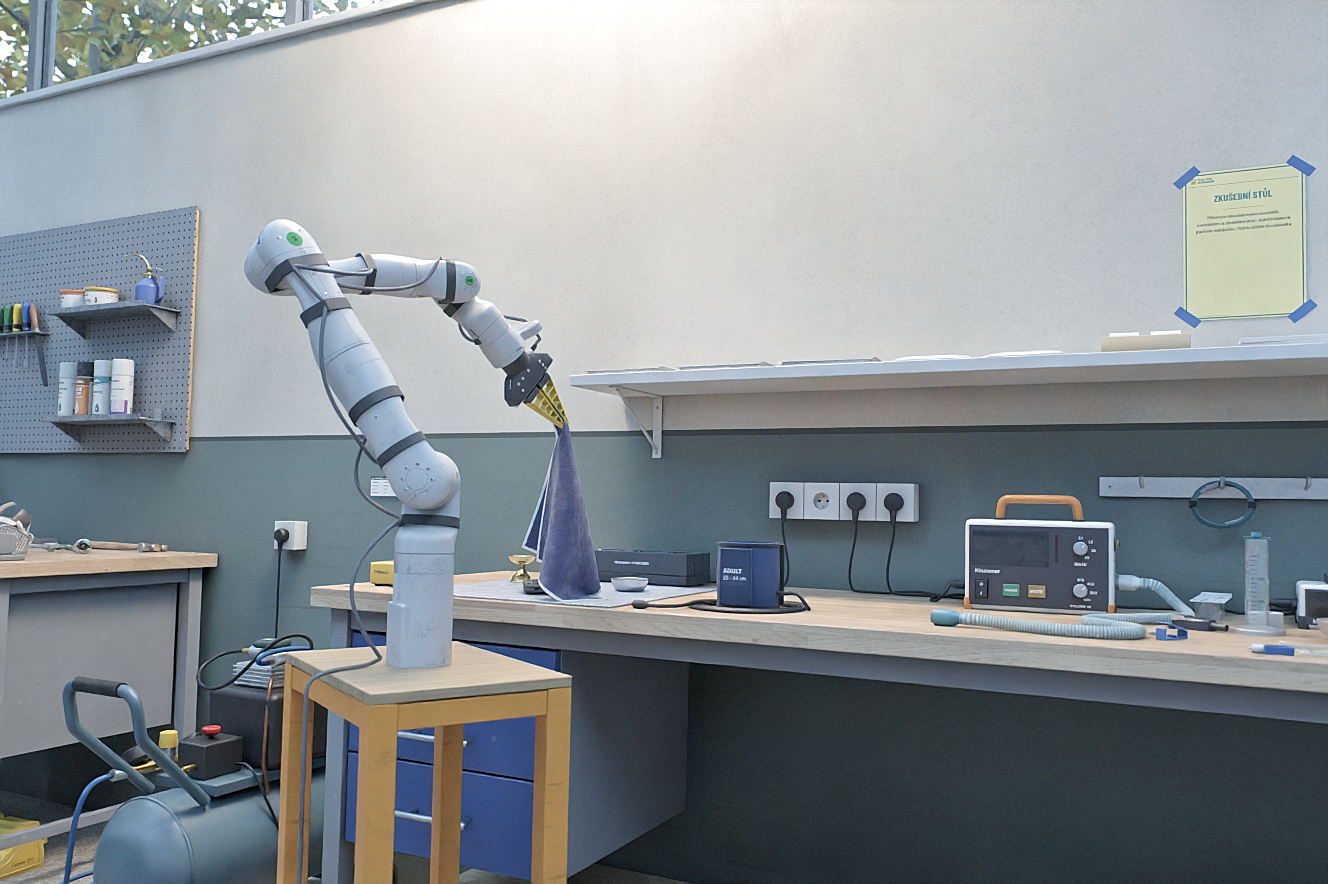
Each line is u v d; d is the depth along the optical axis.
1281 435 1.992
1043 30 2.231
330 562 3.062
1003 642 1.531
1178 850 2.031
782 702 2.412
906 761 2.277
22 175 3.847
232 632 3.227
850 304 2.391
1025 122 2.238
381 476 2.992
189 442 3.362
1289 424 1.987
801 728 2.388
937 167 2.318
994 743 2.196
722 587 1.865
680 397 2.574
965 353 2.268
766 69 2.518
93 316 3.506
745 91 2.540
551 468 2.049
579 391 2.707
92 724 2.974
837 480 2.382
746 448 2.487
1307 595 1.740
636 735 2.201
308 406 3.136
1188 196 2.086
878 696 2.312
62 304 3.478
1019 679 1.555
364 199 3.080
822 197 2.436
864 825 2.310
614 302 2.674
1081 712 2.123
